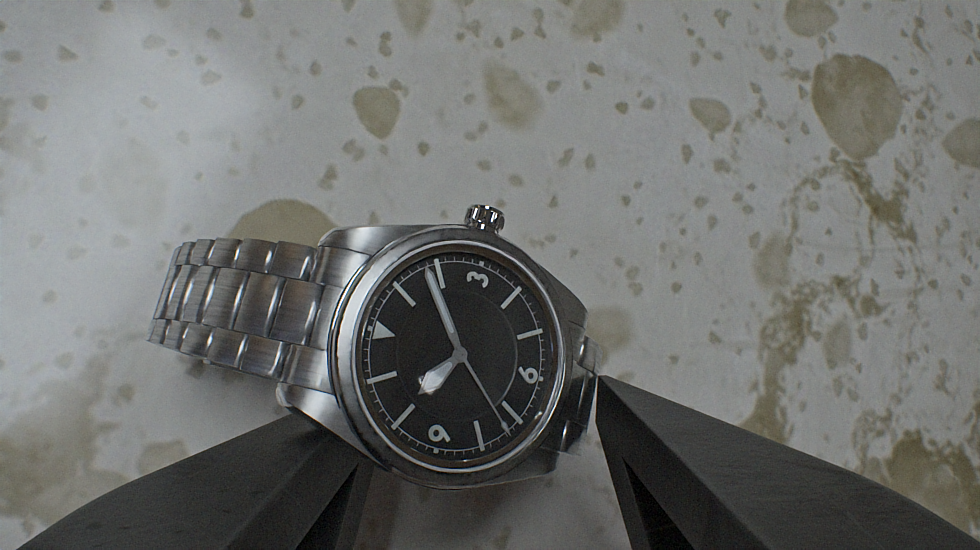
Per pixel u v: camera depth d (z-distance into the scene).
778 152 0.214
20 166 0.159
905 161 0.227
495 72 0.193
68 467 0.154
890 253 0.220
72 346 0.157
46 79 0.163
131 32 0.169
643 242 0.198
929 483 0.213
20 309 0.155
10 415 0.152
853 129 0.223
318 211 0.175
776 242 0.210
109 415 0.157
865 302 0.215
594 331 0.190
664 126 0.205
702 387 0.197
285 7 0.180
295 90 0.178
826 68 0.224
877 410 0.211
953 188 0.231
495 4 0.196
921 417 0.215
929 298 0.222
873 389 0.212
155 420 0.159
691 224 0.203
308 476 0.101
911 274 0.221
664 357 0.195
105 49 0.167
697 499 0.093
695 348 0.198
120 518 0.082
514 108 0.193
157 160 0.167
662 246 0.199
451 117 0.188
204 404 0.163
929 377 0.218
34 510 0.151
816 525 0.079
